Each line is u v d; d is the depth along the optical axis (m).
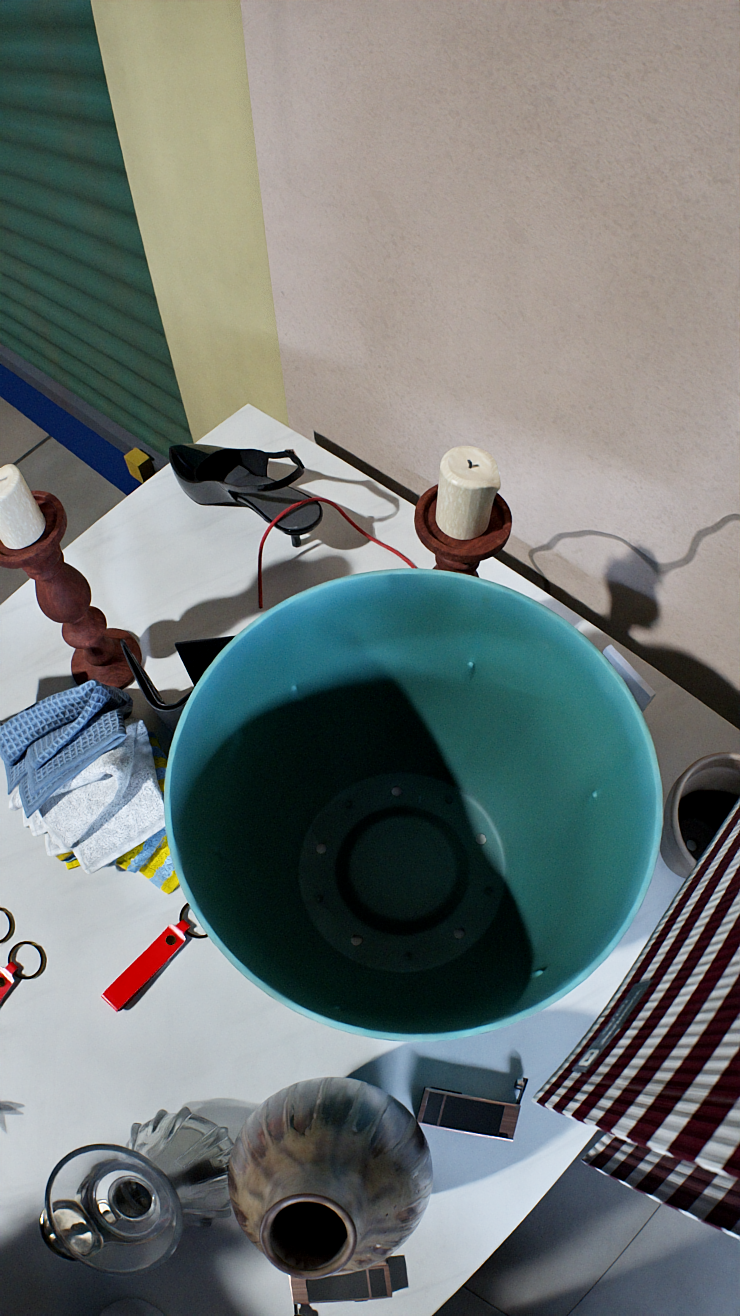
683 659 0.823
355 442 0.979
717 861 0.325
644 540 0.738
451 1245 0.488
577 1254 1.031
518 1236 1.055
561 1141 0.529
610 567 0.806
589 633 0.758
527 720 0.589
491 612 0.523
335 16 0.492
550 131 0.472
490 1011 0.432
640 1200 1.074
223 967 0.605
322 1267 0.263
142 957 0.601
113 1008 0.575
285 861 0.629
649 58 0.375
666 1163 0.229
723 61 0.344
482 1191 0.510
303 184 0.682
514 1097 0.549
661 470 0.656
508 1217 0.498
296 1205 0.472
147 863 0.645
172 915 0.627
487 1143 0.531
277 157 0.673
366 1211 0.307
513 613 0.513
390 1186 0.337
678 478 0.648
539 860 0.606
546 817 0.605
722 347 0.517
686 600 0.754
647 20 0.353
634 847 0.446
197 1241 0.488
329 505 0.840
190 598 0.783
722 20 0.321
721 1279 0.976
